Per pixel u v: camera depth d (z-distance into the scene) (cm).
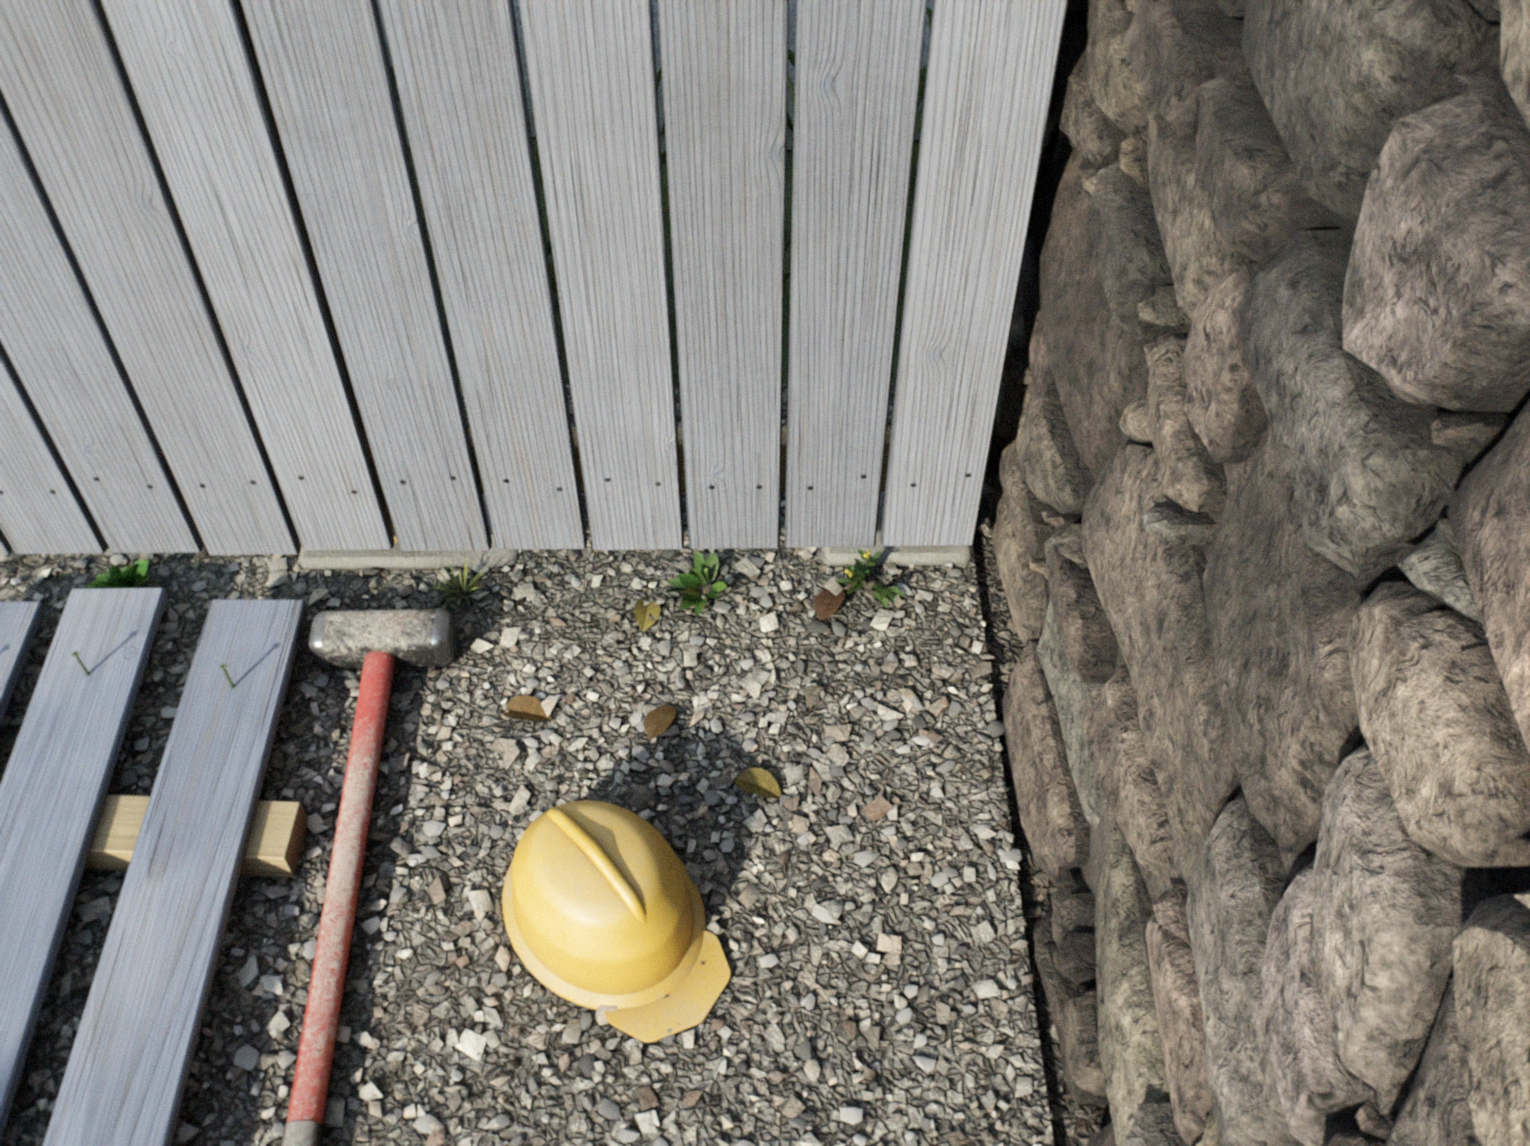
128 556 199.1
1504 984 60.8
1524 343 65.0
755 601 194.2
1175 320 119.5
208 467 178.8
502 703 183.1
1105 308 141.3
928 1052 155.0
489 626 191.4
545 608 193.2
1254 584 97.9
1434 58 71.9
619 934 152.0
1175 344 118.0
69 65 136.3
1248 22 93.7
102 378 167.2
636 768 176.7
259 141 143.1
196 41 134.7
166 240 152.2
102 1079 145.7
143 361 165.2
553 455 178.0
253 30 134.0
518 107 140.6
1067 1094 153.9
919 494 184.5
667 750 179.4
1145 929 130.8
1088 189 141.5
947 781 176.4
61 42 134.5
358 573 197.1
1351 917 75.4
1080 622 144.6
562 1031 156.3
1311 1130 86.1
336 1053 154.0
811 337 163.9
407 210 149.8
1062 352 152.7
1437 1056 69.7
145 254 153.5
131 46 134.9
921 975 160.6
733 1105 151.3
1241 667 97.9
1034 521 173.4
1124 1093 128.5
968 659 188.3
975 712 182.9
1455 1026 68.7
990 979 160.3
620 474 180.8
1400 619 71.7
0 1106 143.9
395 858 169.5
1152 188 121.8
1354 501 77.7
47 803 166.0
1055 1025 156.5
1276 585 93.9
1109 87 130.1
